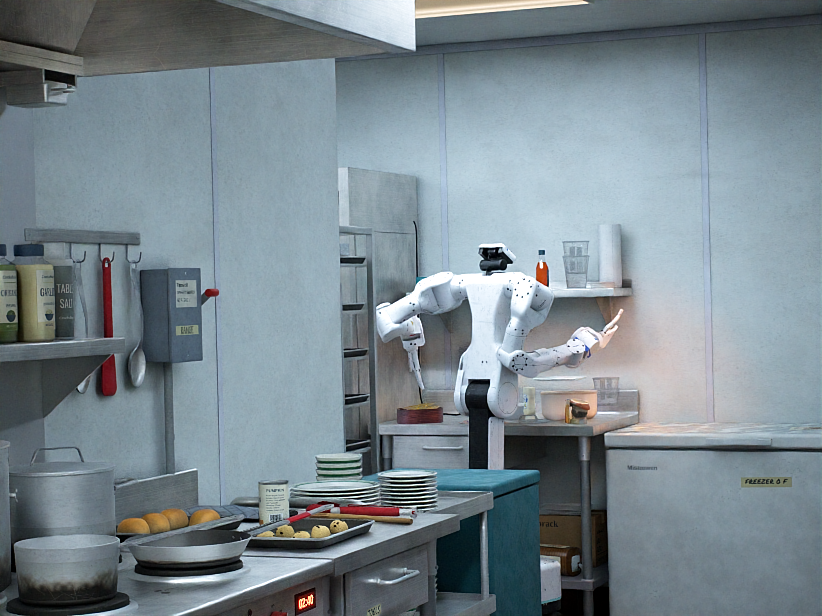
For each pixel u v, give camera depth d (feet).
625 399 26.542
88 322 14.717
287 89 18.212
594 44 26.713
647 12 24.887
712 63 26.069
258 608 11.864
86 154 14.739
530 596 20.074
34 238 13.995
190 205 16.320
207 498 16.509
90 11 13.756
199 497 16.371
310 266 18.630
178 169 16.131
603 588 26.792
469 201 27.481
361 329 25.618
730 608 23.853
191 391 16.271
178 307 15.484
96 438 14.796
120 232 15.166
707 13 25.125
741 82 25.919
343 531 13.591
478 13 24.588
